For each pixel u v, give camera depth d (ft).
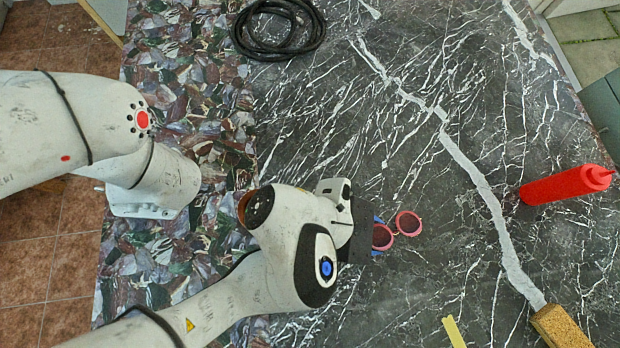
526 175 2.187
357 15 2.733
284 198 1.184
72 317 4.217
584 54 5.859
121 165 1.436
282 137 2.295
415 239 2.025
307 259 1.104
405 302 1.887
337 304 1.883
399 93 2.436
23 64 5.764
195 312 1.052
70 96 0.953
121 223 2.072
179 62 2.557
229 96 2.437
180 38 2.650
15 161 0.849
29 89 0.902
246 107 2.400
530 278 1.937
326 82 2.474
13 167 0.849
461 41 2.626
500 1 2.794
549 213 2.088
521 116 2.361
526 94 2.433
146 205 1.886
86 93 0.979
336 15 2.733
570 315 1.861
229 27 2.694
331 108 2.386
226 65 2.546
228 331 1.838
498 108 2.387
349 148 2.263
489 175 2.187
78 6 6.294
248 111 2.387
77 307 4.263
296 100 2.412
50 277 4.405
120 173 1.449
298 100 2.412
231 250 2.008
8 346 4.091
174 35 2.662
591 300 1.892
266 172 2.195
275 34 2.654
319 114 2.367
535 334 1.824
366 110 2.380
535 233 2.039
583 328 1.836
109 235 2.043
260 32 2.662
